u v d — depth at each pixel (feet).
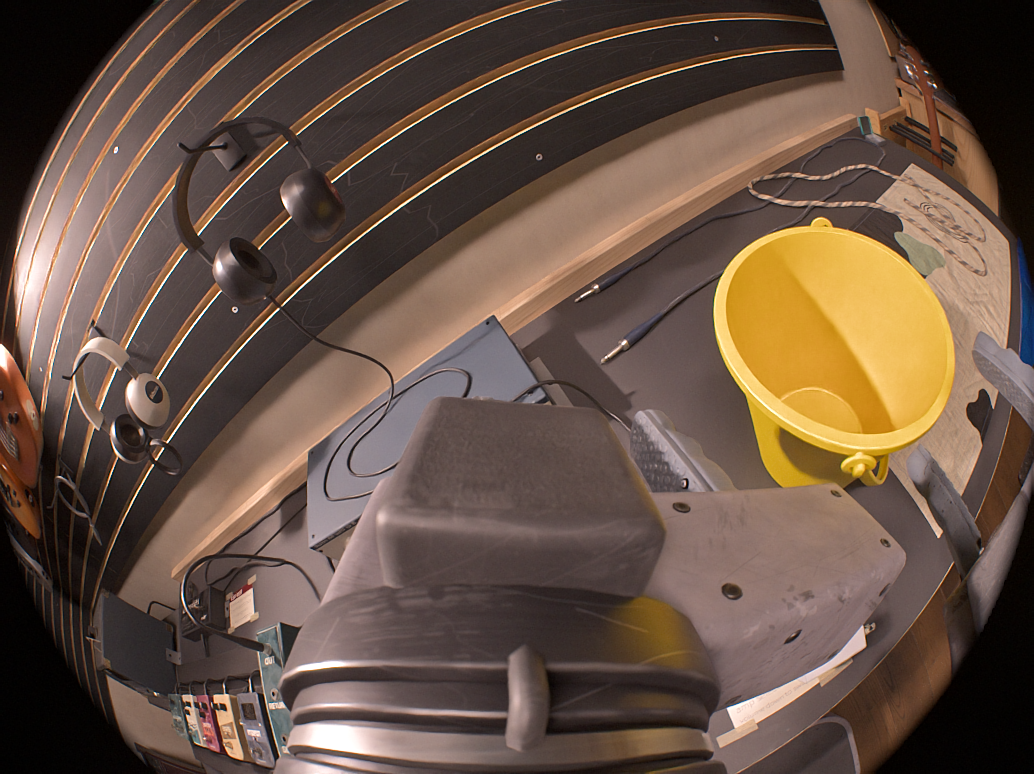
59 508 1.094
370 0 0.721
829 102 1.486
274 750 0.686
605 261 1.738
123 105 0.431
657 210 1.726
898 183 1.103
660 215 1.689
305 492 1.844
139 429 1.173
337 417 1.859
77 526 1.279
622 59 1.145
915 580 0.446
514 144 1.301
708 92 1.317
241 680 1.099
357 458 1.394
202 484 1.749
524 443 0.173
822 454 0.527
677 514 0.239
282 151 0.999
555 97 1.212
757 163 1.623
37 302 0.544
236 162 0.931
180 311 1.149
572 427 0.194
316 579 1.439
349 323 1.591
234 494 1.888
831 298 0.741
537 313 1.792
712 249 1.531
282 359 1.495
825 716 1.030
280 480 1.857
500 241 1.612
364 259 1.389
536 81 1.148
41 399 0.764
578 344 1.566
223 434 1.636
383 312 1.622
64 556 1.256
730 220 1.589
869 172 1.275
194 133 0.766
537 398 1.162
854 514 0.222
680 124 1.471
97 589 1.712
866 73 1.242
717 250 1.513
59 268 0.605
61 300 0.692
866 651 0.438
